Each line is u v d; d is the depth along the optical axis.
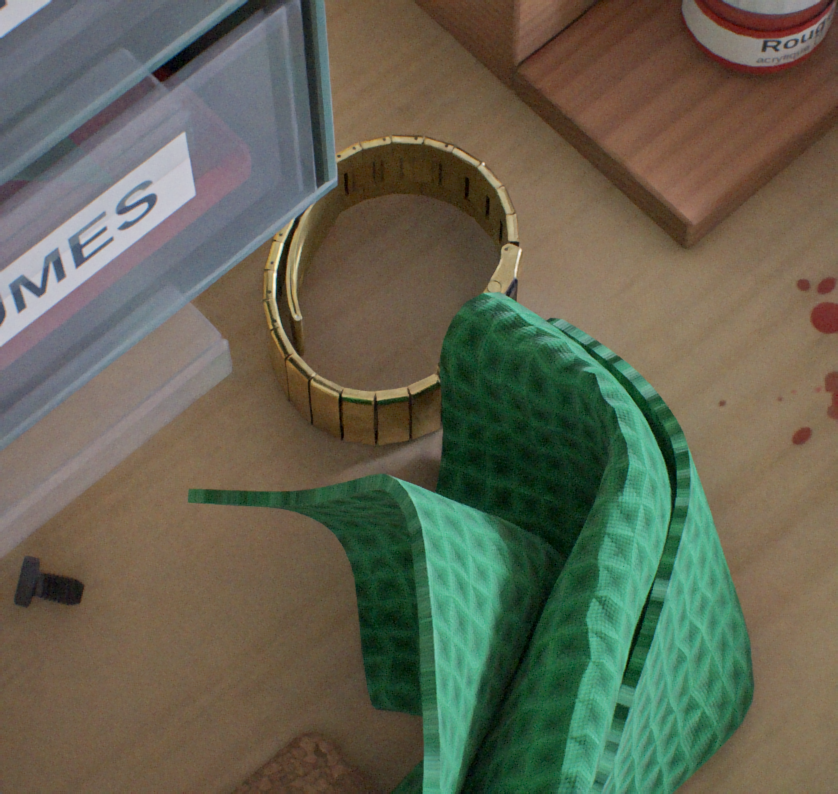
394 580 0.522
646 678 0.464
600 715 0.439
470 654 0.442
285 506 0.479
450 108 0.580
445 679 0.429
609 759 0.449
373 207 0.569
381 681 0.508
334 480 0.539
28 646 0.522
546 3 0.560
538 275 0.561
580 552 0.459
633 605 0.456
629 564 0.456
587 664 0.442
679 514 0.478
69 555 0.531
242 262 0.562
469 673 0.441
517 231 0.539
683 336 0.554
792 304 0.557
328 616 0.525
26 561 0.519
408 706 0.508
